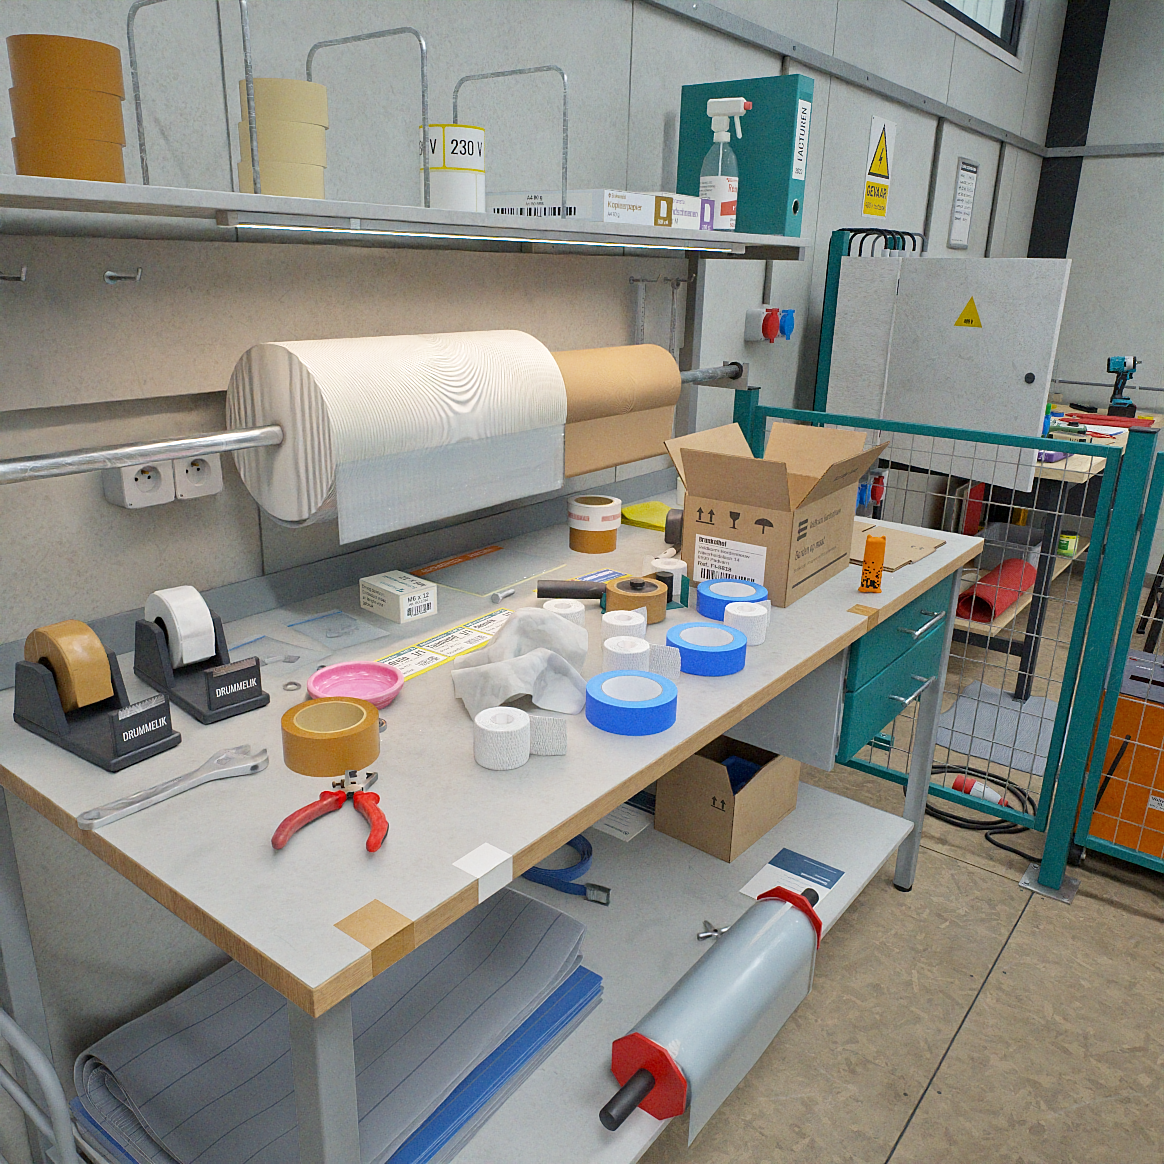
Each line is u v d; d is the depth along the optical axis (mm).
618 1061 1519
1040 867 2407
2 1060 1423
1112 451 2105
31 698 1137
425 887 895
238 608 1536
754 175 2108
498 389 1529
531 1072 1568
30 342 1211
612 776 1098
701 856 2165
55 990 1467
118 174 1077
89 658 1132
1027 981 2092
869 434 2863
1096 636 2201
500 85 1792
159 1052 1381
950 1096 1795
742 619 1472
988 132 3878
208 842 956
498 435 1543
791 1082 1817
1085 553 4908
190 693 1237
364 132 1579
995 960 2164
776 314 2688
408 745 1156
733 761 2343
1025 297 2372
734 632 1431
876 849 2207
